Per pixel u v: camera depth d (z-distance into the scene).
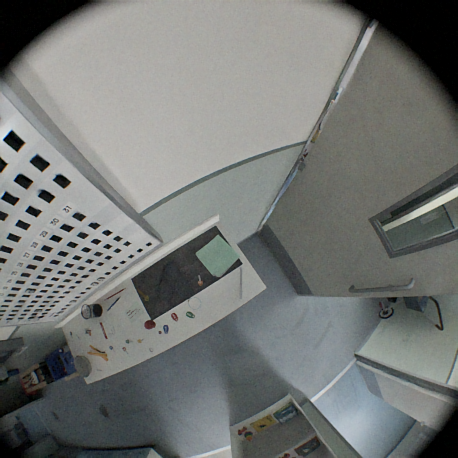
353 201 0.486
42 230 0.174
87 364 0.550
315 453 0.451
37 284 0.249
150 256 0.660
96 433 0.921
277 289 1.537
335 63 0.139
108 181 0.248
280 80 0.196
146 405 1.177
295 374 1.272
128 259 0.500
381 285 0.488
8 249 0.130
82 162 0.157
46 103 0.059
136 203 0.360
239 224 1.079
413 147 0.149
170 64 0.112
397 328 0.953
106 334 0.615
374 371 0.886
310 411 0.950
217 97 0.205
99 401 1.131
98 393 1.170
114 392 1.199
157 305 0.659
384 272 0.454
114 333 0.618
